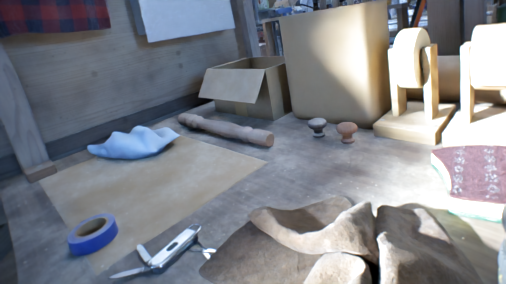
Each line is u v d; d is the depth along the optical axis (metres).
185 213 0.409
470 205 0.312
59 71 0.720
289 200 0.401
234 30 1.114
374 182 0.410
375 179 0.416
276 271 0.286
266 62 0.912
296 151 0.538
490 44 0.412
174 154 0.615
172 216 0.407
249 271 0.291
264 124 0.702
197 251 0.331
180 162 0.573
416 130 0.492
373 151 0.494
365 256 0.249
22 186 0.581
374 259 0.247
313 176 0.449
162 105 0.922
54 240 0.396
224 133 0.640
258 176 0.475
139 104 0.870
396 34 2.641
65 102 0.732
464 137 0.443
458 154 0.395
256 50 1.075
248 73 0.715
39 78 0.691
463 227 0.304
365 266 0.226
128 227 0.396
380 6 0.568
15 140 0.598
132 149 0.609
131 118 0.856
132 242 0.364
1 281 1.570
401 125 0.519
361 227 0.274
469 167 0.362
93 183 0.540
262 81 0.700
